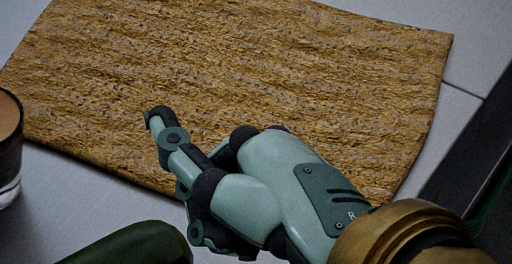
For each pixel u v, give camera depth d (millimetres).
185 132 555
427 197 784
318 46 839
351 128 790
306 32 847
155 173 757
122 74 814
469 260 472
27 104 791
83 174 761
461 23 867
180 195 572
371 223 481
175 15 853
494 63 841
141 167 759
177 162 546
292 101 804
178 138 552
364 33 848
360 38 844
